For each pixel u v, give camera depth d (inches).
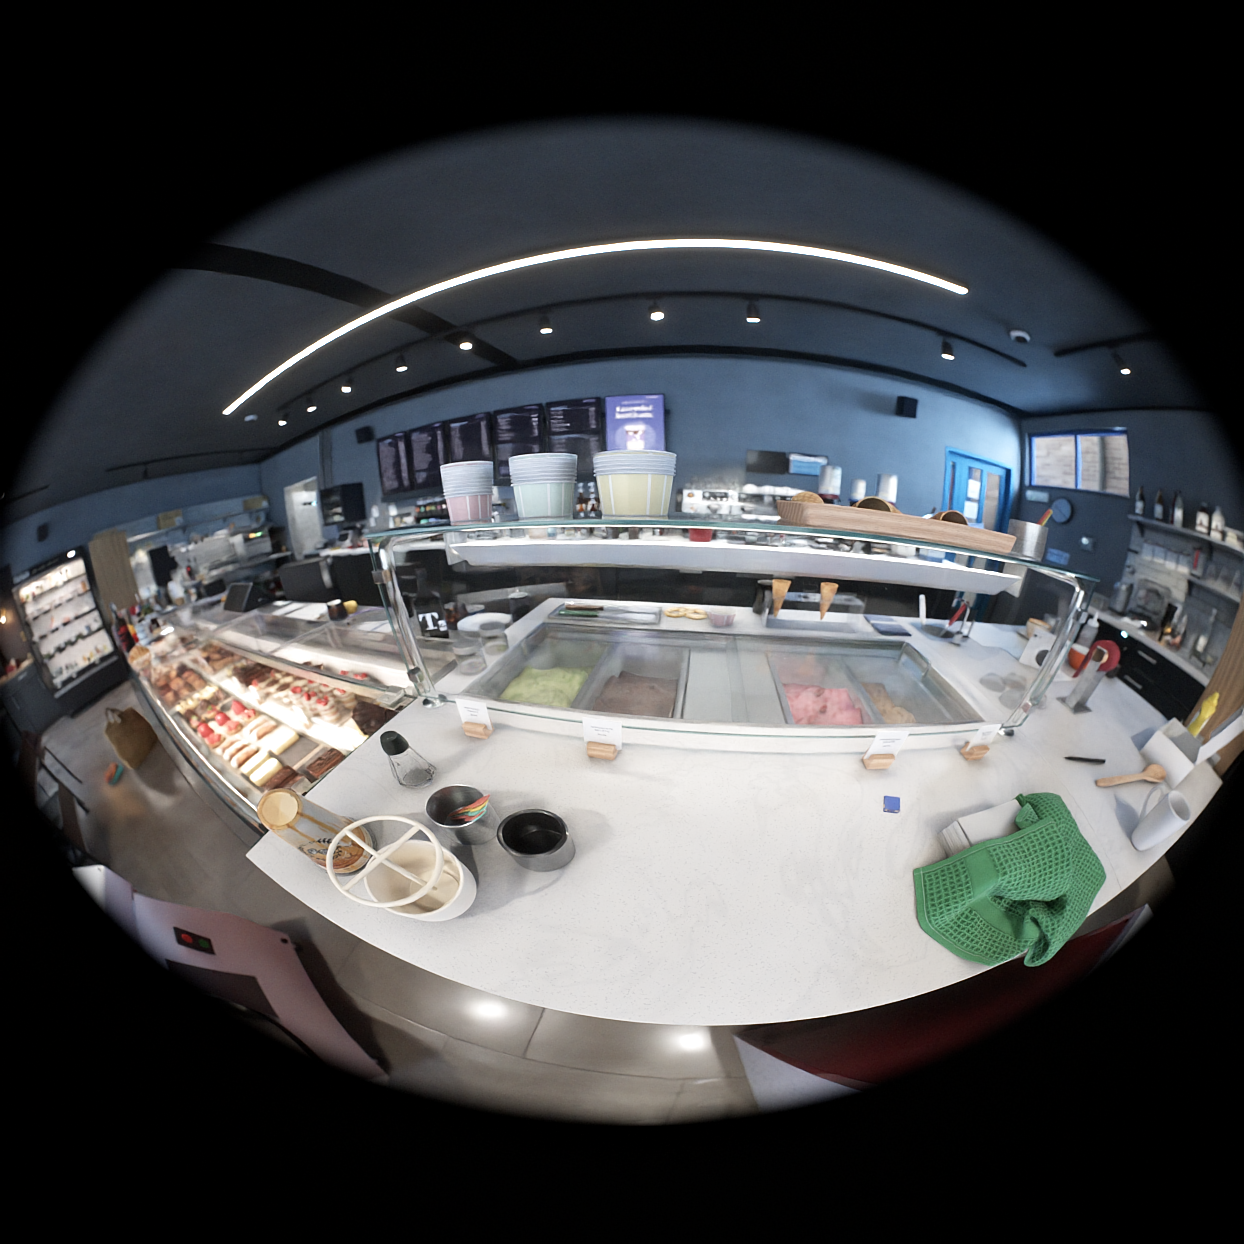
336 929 16.14
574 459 15.70
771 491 89.04
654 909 8.73
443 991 11.84
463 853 10.89
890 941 5.04
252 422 62.69
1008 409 57.75
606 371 89.55
